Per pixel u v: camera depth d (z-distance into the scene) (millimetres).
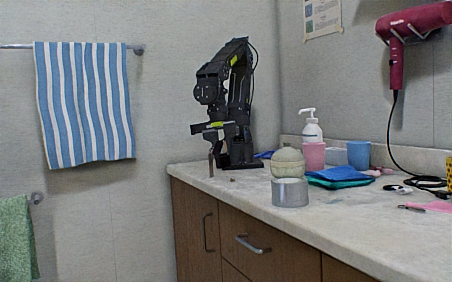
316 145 1192
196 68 1555
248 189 1016
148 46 1472
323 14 1407
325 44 1417
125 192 1470
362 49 1256
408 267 513
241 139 1379
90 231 1426
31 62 1315
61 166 1295
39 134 1338
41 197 1345
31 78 1318
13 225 1231
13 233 1233
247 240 948
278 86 1714
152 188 1511
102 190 1435
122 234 1474
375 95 1223
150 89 1485
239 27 1621
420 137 1088
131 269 1496
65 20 1350
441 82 1016
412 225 674
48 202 1363
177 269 1553
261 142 1696
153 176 1510
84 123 1320
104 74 1335
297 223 726
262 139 1697
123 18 1429
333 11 1358
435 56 1025
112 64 1334
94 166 1418
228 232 1050
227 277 1084
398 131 1155
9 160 1306
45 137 1261
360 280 600
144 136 1486
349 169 1079
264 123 1697
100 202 1435
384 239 617
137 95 1466
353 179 982
